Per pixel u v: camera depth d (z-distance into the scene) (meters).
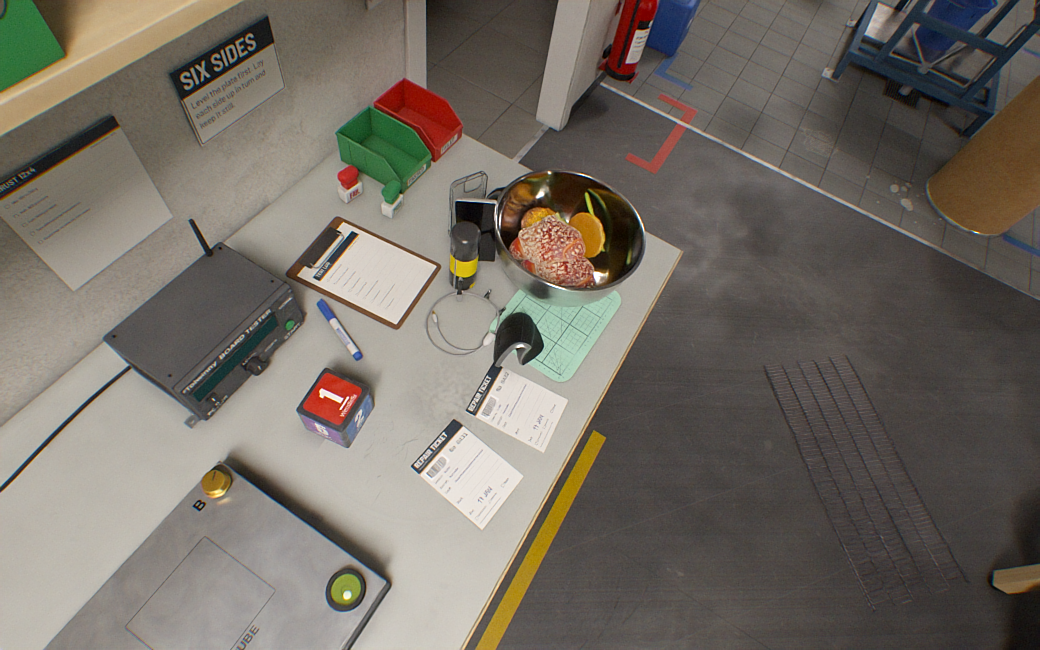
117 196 0.798
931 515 1.882
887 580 1.751
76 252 0.787
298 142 1.084
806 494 1.863
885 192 2.716
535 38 2.998
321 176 1.147
